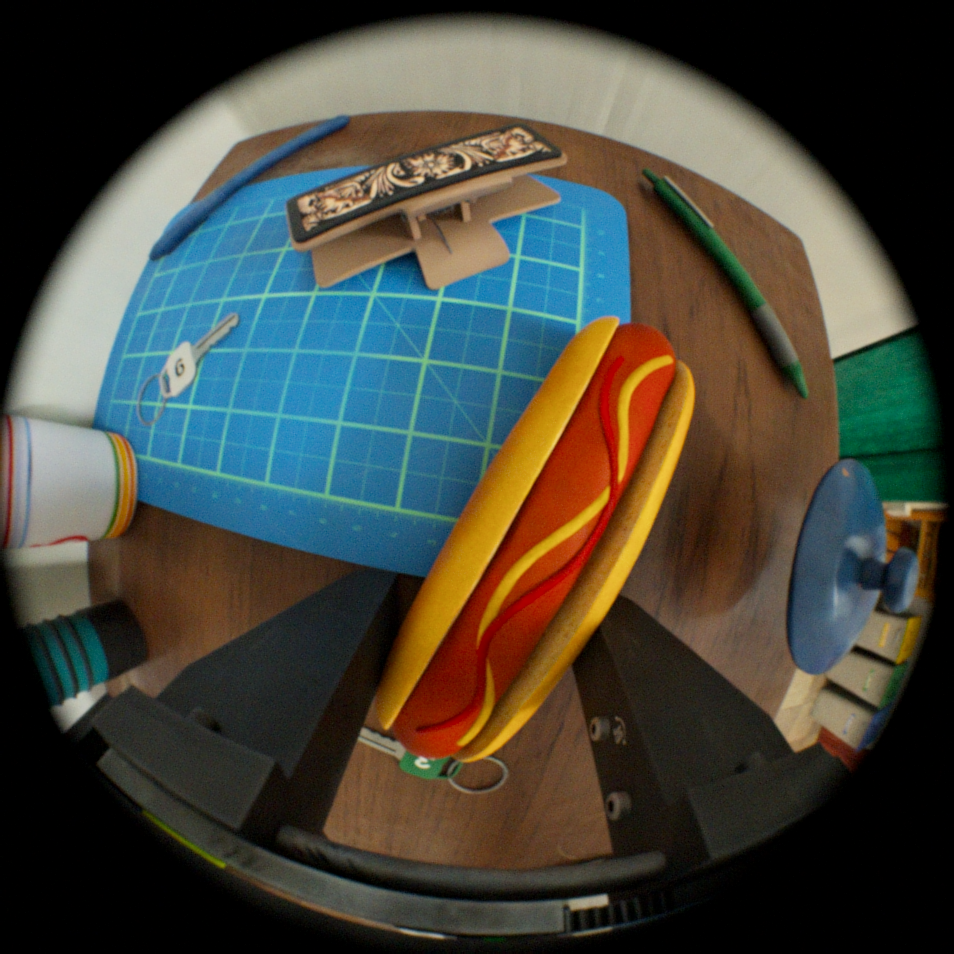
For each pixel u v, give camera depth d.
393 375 0.110
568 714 0.111
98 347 0.103
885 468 0.552
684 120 0.088
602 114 0.107
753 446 0.112
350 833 0.109
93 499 0.081
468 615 0.081
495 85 0.101
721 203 0.115
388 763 0.110
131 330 0.111
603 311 0.110
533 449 0.080
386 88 0.104
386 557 0.109
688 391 0.079
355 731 0.064
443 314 0.110
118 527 0.099
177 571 0.111
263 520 0.109
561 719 0.111
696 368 0.113
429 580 0.086
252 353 0.110
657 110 0.090
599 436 0.078
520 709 0.077
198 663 0.051
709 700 0.052
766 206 0.118
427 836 0.109
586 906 0.094
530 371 0.110
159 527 0.112
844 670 0.783
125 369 0.110
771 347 0.109
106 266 0.085
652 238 0.114
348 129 0.116
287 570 0.112
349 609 0.081
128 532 0.112
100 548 0.111
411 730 0.078
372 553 0.109
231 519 0.109
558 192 0.112
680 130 0.097
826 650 0.063
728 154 0.096
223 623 0.111
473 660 0.077
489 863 0.108
